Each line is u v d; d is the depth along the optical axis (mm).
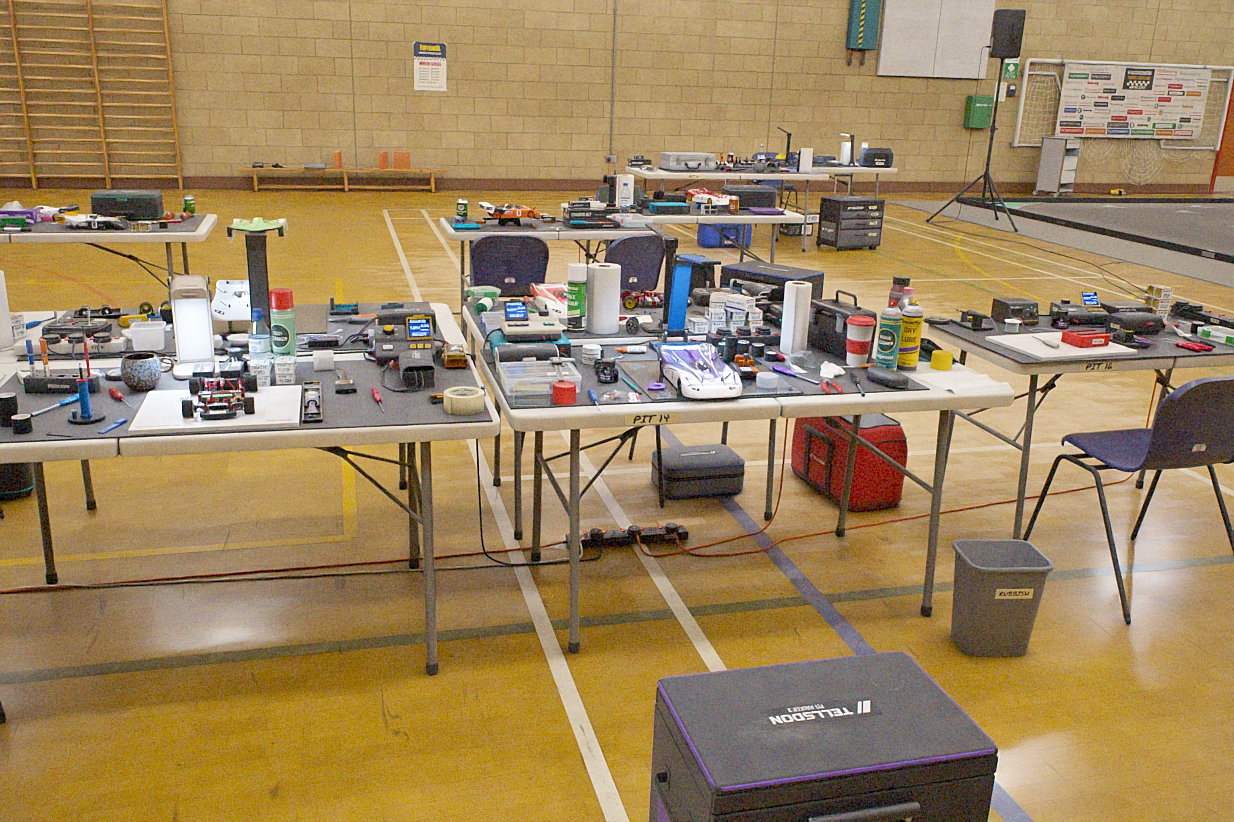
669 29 14575
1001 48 11967
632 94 14721
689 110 14988
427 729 2685
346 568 3527
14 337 3361
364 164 14127
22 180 13160
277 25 13358
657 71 14710
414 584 3434
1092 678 3016
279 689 2835
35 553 3560
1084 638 3234
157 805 2380
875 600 3428
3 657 2942
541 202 13463
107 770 2491
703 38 14728
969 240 11405
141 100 13235
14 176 13043
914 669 2090
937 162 16180
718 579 3536
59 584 3327
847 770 1781
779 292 3953
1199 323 3960
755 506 4148
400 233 10605
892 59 15419
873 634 3217
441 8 13773
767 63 15059
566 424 2800
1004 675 3017
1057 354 3518
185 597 3303
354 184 14152
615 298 3616
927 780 1831
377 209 12309
